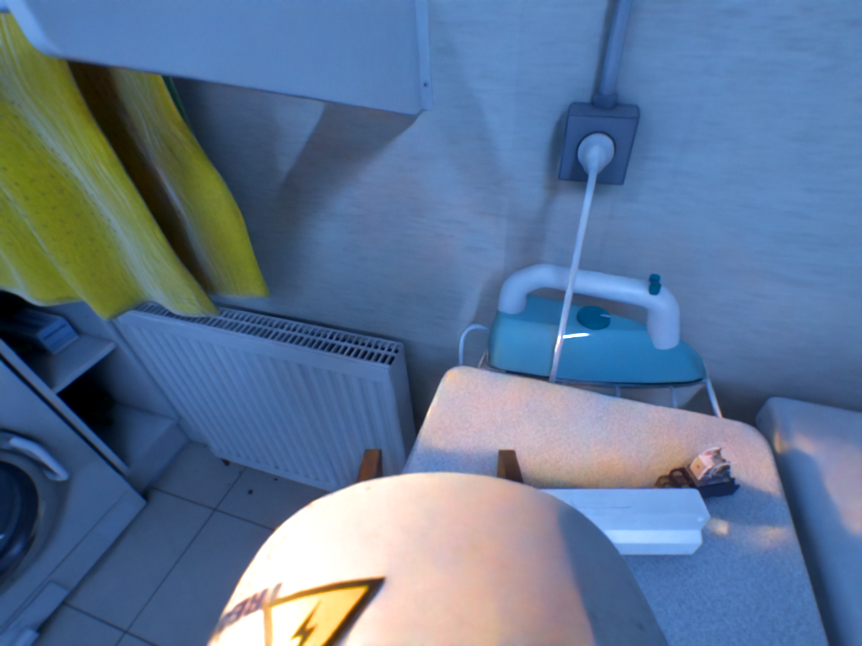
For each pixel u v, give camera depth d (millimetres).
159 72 217
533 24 462
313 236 754
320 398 906
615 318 537
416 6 481
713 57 434
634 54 452
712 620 341
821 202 486
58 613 1127
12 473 950
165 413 1383
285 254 804
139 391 1333
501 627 50
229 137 675
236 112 642
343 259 767
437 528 64
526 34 470
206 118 665
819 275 538
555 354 520
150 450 1321
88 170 309
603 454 456
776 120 451
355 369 798
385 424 903
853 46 398
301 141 640
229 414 1108
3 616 1005
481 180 593
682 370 530
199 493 1371
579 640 51
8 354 932
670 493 356
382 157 616
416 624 50
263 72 282
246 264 402
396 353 795
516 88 507
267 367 901
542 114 516
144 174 379
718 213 527
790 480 471
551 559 62
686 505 347
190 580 1178
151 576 1189
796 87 429
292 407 974
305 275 825
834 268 527
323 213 714
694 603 350
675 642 331
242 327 878
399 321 827
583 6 439
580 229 422
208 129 677
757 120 456
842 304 552
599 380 546
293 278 841
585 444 466
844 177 465
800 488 456
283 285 863
